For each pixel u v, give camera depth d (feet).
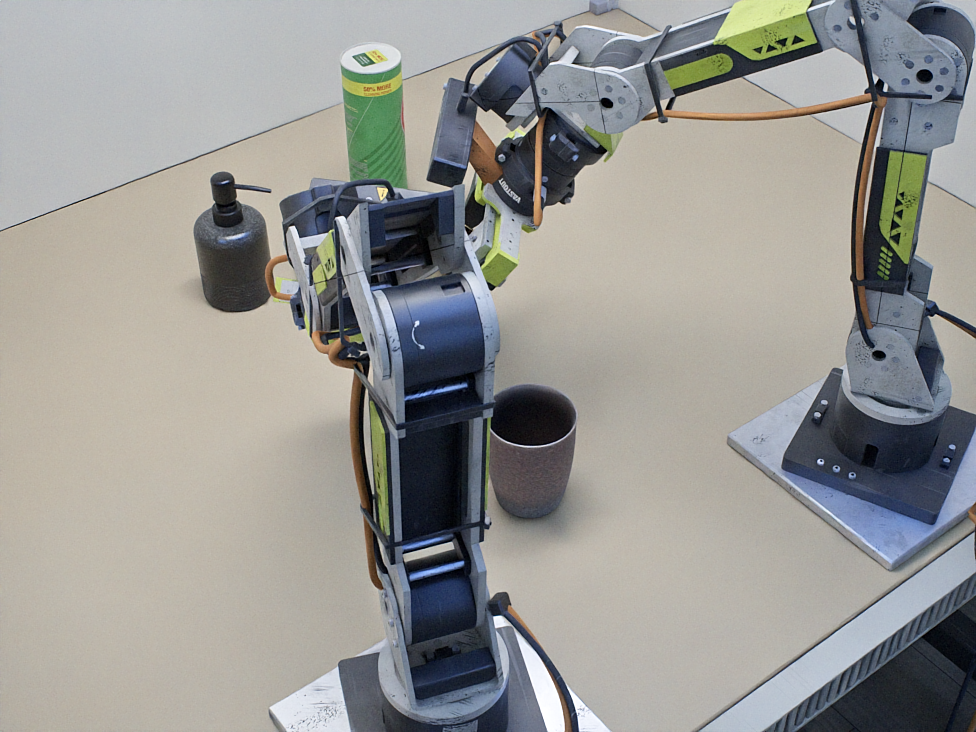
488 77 3.687
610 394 4.358
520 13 6.064
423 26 5.757
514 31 6.100
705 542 3.891
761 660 3.585
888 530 3.868
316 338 3.071
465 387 2.608
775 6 3.345
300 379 4.414
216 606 3.722
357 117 4.868
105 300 4.722
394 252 3.065
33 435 4.222
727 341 4.553
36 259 4.898
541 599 3.738
